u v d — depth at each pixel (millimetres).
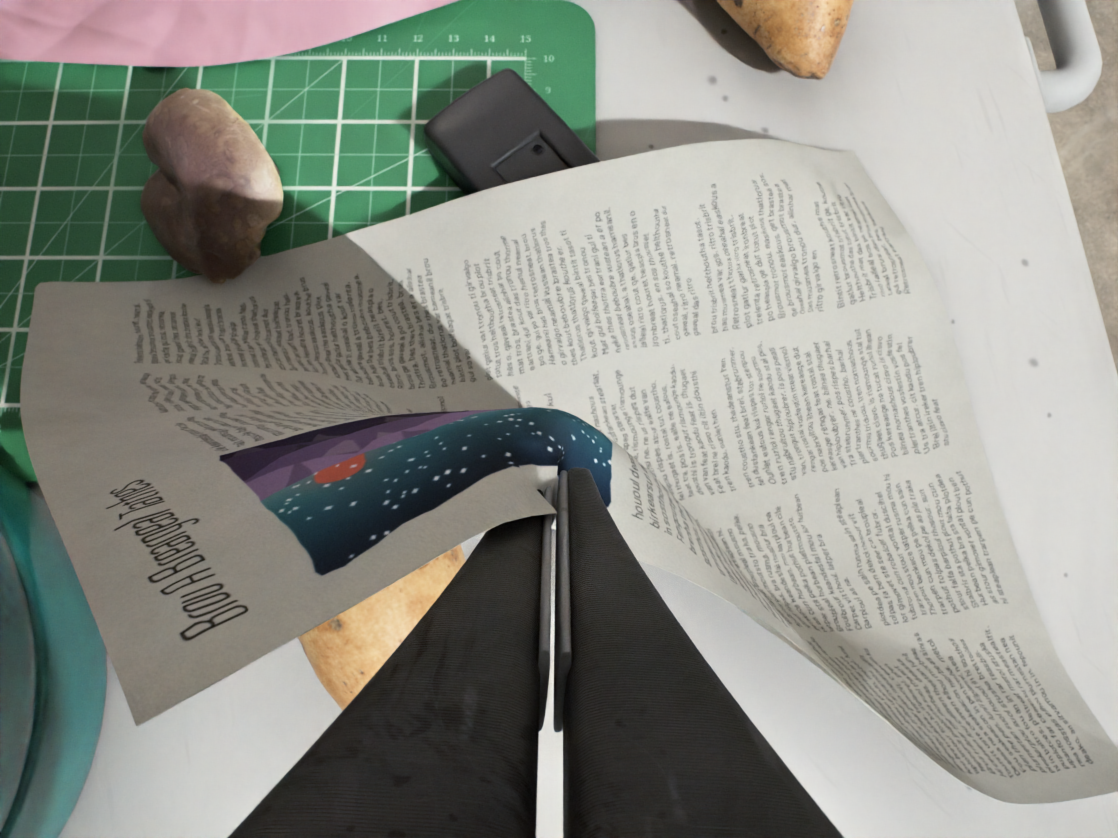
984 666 243
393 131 292
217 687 253
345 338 272
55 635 226
